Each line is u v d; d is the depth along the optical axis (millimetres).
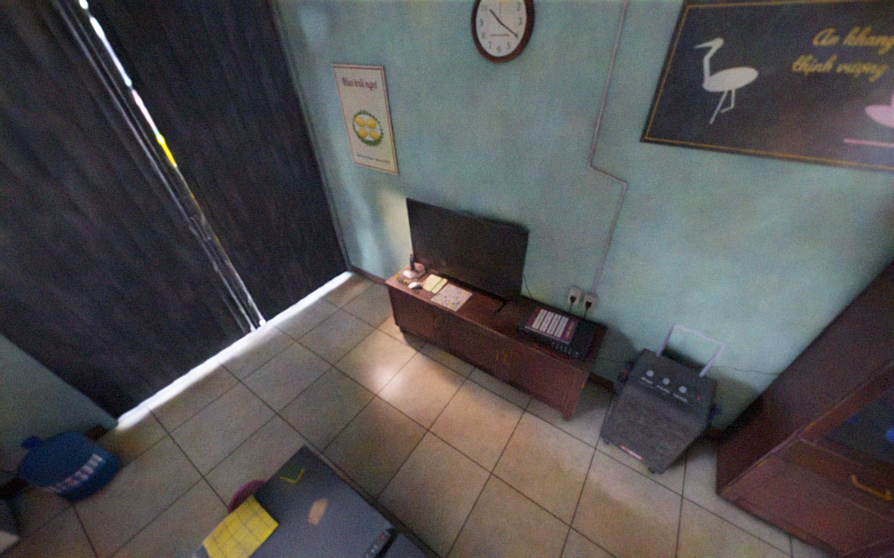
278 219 2781
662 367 1804
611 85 1441
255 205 2582
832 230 1292
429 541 1733
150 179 2013
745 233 1456
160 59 1872
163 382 2445
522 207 2022
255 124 2394
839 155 1167
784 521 1665
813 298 1444
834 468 1370
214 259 2481
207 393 2469
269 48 2305
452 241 2277
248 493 1836
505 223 2159
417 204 2275
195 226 2307
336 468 2030
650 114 1408
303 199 2905
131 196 1971
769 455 1518
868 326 1230
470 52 1702
